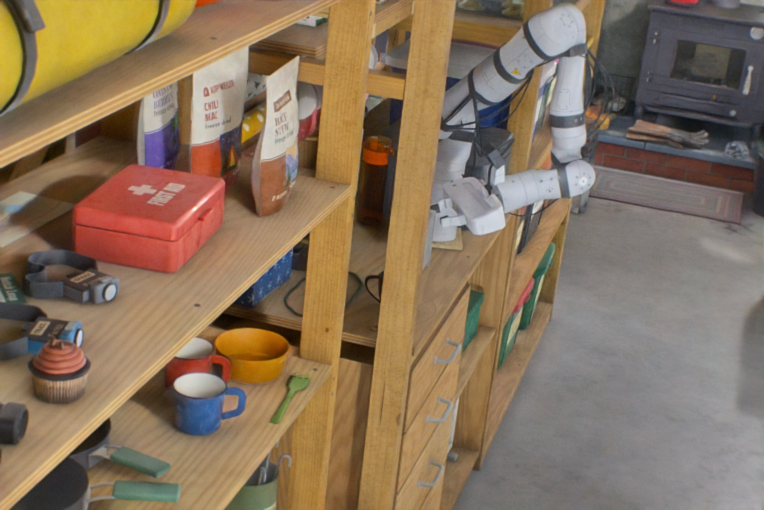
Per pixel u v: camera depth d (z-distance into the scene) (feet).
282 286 8.927
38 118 3.942
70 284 5.434
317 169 7.175
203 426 6.635
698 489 12.580
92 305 5.415
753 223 20.005
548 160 13.207
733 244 19.045
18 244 5.922
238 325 9.654
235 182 6.967
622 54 23.785
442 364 9.356
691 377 14.829
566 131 8.747
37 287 5.397
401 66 11.533
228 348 7.485
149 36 4.743
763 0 21.633
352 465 8.685
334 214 7.237
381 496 8.552
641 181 21.303
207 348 7.144
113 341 5.135
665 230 19.302
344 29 6.859
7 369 4.838
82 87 4.296
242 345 7.535
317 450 7.794
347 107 7.001
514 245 11.637
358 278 9.150
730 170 21.292
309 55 7.796
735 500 12.463
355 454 8.649
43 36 3.836
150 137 6.700
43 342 4.946
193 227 5.913
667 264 18.027
